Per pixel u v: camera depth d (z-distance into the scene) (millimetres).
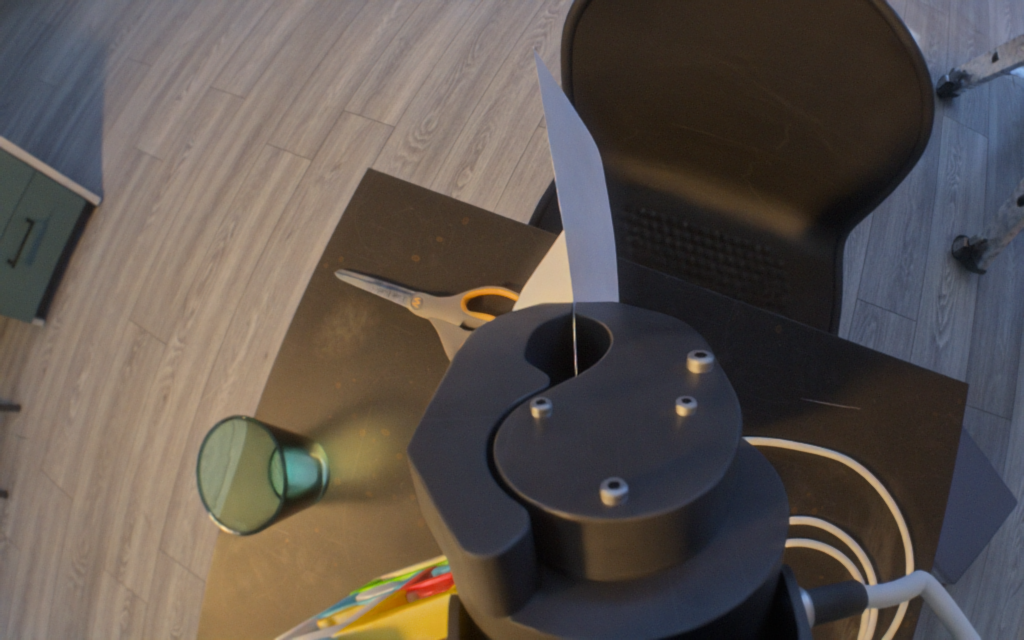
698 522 76
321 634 192
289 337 390
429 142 1225
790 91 630
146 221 984
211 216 1040
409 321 419
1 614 546
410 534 371
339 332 402
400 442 390
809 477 453
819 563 432
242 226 1056
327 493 363
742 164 747
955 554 1042
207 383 938
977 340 1383
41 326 810
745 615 72
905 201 1460
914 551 451
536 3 1408
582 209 229
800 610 78
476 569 58
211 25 1172
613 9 555
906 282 1385
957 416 498
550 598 67
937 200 1487
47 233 768
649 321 142
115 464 806
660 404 98
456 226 451
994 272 1461
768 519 87
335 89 1208
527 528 64
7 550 609
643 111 689
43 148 916
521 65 1338
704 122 696
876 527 451
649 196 783
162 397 893
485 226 457
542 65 222
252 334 999
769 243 803
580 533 68
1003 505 1097
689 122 699
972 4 1831
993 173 1573
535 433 85
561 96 245
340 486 368
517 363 109
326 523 356
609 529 68
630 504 71
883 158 661
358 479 373
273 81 1174
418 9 1328
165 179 1026
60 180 779
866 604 108
